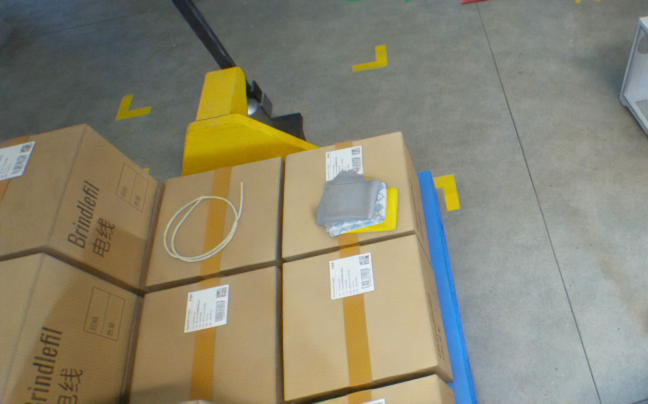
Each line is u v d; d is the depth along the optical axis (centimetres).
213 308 92.2
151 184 104.7
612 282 141.9
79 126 86.0
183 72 183.3
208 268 96.8
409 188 111.3
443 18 205.1
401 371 88.1
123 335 86.0
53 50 190.0
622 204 156.7
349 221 101.9
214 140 112.7
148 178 103.9
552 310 136.6
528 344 131.1
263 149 121.0
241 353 88.0
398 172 112.2
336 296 95.1
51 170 80.1
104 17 202.9
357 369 87.7
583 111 178.0
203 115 110.2
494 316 134.9
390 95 178.8
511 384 125.2
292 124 140.8
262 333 90.3
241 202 105.6
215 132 110.5
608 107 179.7
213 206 105.0
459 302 136.6
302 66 186.3
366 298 95.4
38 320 67.8
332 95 178.0
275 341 89.8
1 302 66.3
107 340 81.5
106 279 86.5
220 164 120.9
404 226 104.6
